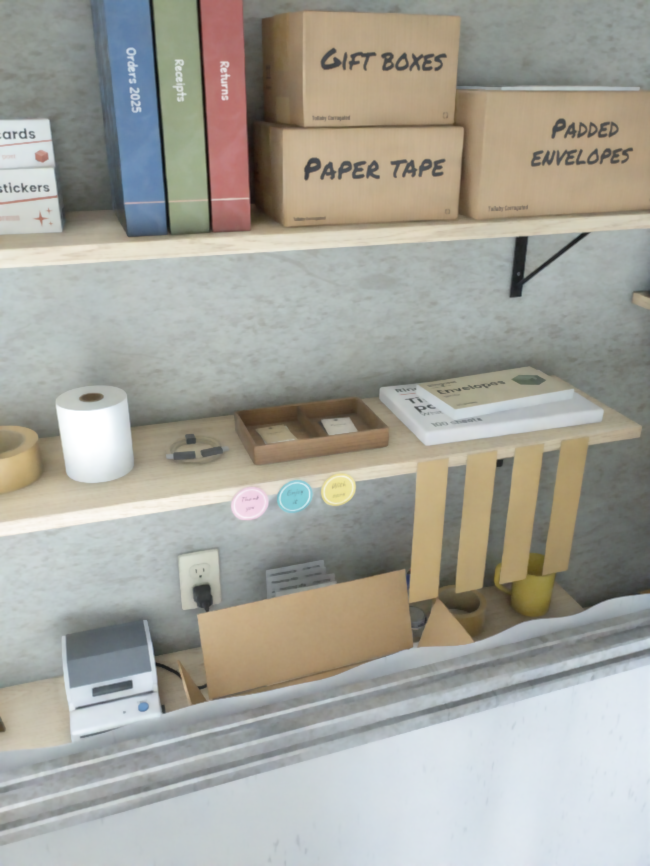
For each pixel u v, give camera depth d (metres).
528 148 0.967
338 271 1.190
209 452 1.069
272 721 0.518
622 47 1.190
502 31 1.122
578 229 1.018
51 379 1.117
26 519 0.936
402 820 0.654
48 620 1.274
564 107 0.962
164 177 0.872
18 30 0.935
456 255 1.243
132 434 1.156
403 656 0.575
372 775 0.615
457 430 1.126
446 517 1.456
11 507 0.959
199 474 1.041
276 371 1.224
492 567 1.546
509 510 1.175
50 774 0.473
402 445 1.127
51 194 0.874
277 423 1.186
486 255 1.260
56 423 1.145
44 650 1.295
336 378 1.263
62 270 1.062
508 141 0.955
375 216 0.954
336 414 1.216
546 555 1.239
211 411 1.217
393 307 1.245
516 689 0.565
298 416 1.189
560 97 0.954
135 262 1.088
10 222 0.876
